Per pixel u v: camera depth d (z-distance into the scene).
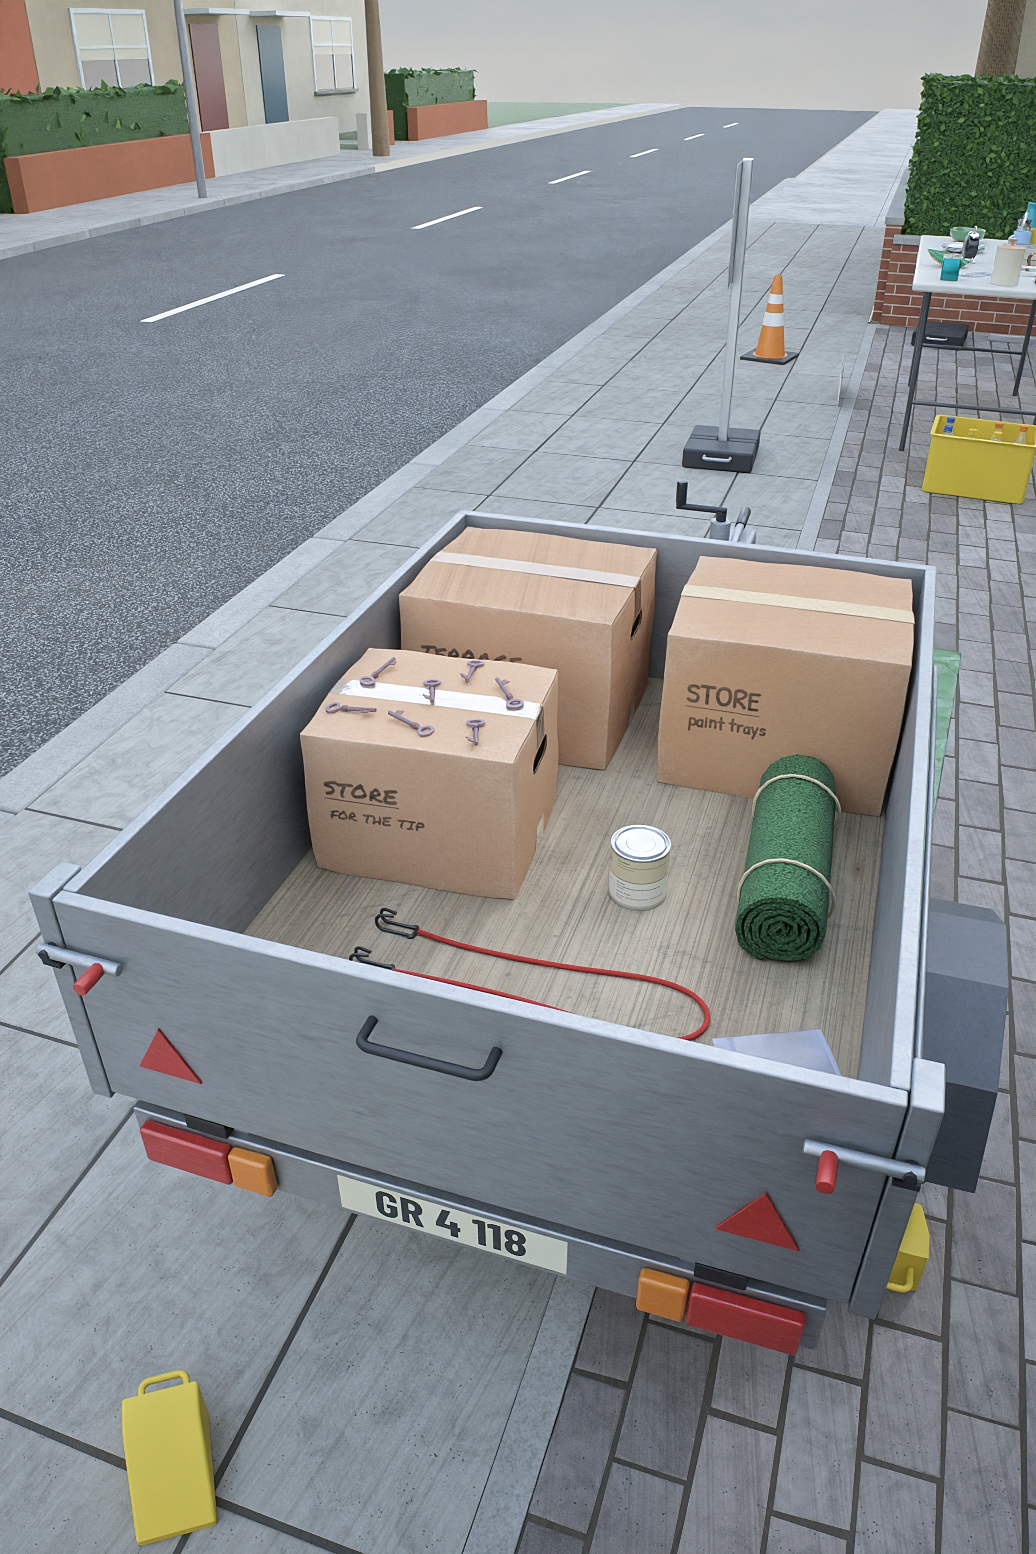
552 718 1.805
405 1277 1.664
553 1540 1.360
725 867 1.798
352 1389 1.522
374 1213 1.403
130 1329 1.593
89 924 1.258
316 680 1.761
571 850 1.838
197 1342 1.577
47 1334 1.585
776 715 1.854
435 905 1.724
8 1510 1.384
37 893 1.260
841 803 1.911
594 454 4.962
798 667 1.797
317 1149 1.351
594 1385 1.524
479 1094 1.193
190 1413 1.410
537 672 1.809
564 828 1.889
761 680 1.827
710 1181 1.148
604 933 1.668
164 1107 1.459
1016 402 5.700
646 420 5.401
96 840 2.584
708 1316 1.256
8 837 2.595
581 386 5.943
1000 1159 1.831
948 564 3.915
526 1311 1.618
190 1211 1.759
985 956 1.601
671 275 8.812
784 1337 1.232
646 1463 1.437
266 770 1.656
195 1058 1.332
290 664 3.309
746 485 4.608
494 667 1.821
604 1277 1.318
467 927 1.681
